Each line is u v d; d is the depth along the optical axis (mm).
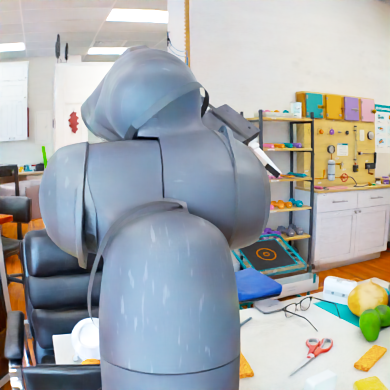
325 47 3909
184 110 386
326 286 1291
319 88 3927
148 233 272
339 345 980
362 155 4052
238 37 3561
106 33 6256
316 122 3793
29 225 4996
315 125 3792
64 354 964
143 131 376
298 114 3533
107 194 326
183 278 261
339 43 3970
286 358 944
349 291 1225
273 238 3357
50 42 6482
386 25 4214
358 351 932
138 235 274
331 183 3935
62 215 324
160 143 365
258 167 372
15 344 1078
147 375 251
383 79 4249
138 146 359
